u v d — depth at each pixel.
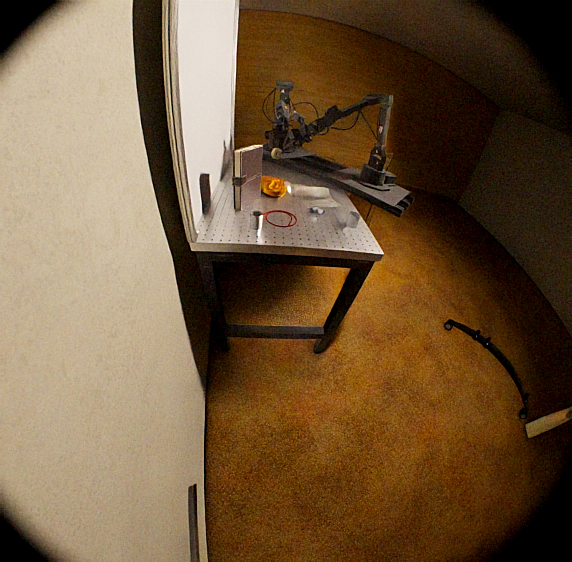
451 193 3.523
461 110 2.190
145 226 0.409
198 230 0.624
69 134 0.153
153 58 0.274
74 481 0.128
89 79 0.146
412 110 2.380
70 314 0.195
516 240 2.352
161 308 0.508
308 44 1.769
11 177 0.093
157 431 0.394
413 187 3.479
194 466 0.605
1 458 0.056
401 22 1.042
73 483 0.125
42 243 0.148
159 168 0.446
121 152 0.276
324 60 1.939
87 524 0.108
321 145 2.933
